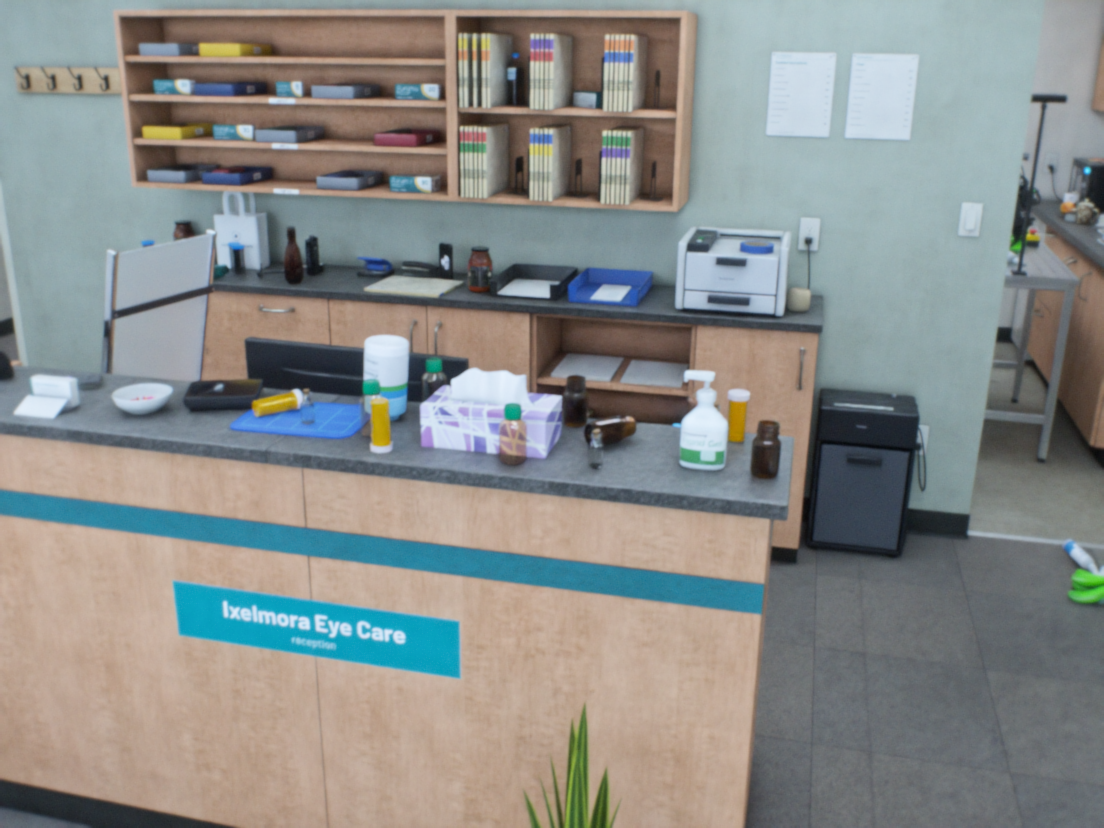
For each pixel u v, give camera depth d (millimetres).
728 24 3656
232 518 2087
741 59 3682
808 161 3735
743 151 3777
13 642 2338
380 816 2238
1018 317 6518
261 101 3845
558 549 1936
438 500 1964
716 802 2025
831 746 2809
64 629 2289
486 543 1968
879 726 2894
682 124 3522
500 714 2081
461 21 3636
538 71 3553
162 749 2330
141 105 4045
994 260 3688
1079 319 5064
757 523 1827
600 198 3703
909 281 3780
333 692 2164
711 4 3649
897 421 3683
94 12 4203
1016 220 4668
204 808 2355
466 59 3598
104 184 4434
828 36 3592
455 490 1948
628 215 3947
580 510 1900
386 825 2242
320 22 3977
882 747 2807
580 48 3781
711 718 1970
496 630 2022
